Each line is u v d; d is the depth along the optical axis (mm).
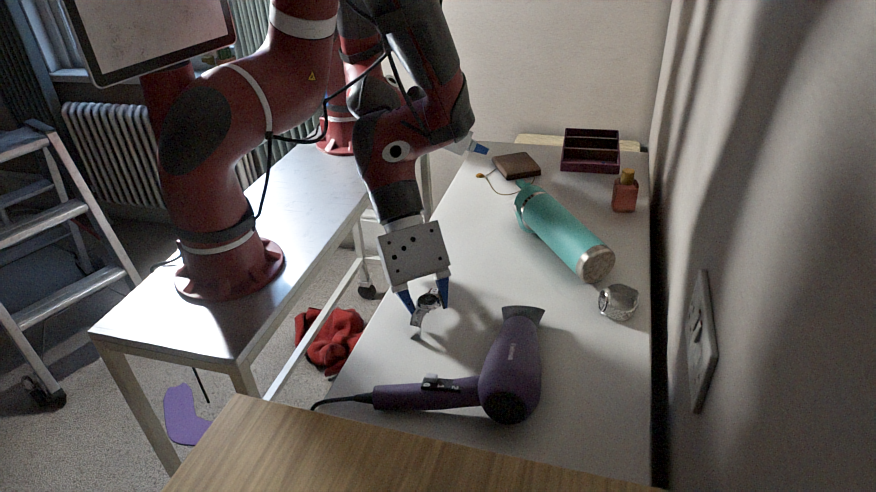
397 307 965
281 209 1260
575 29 1715
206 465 549
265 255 1067
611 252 952
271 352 1973
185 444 1663
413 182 900
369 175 891
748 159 515
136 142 2378
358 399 778
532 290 980
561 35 1737
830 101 334
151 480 1570
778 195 413
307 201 1283
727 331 511
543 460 700
